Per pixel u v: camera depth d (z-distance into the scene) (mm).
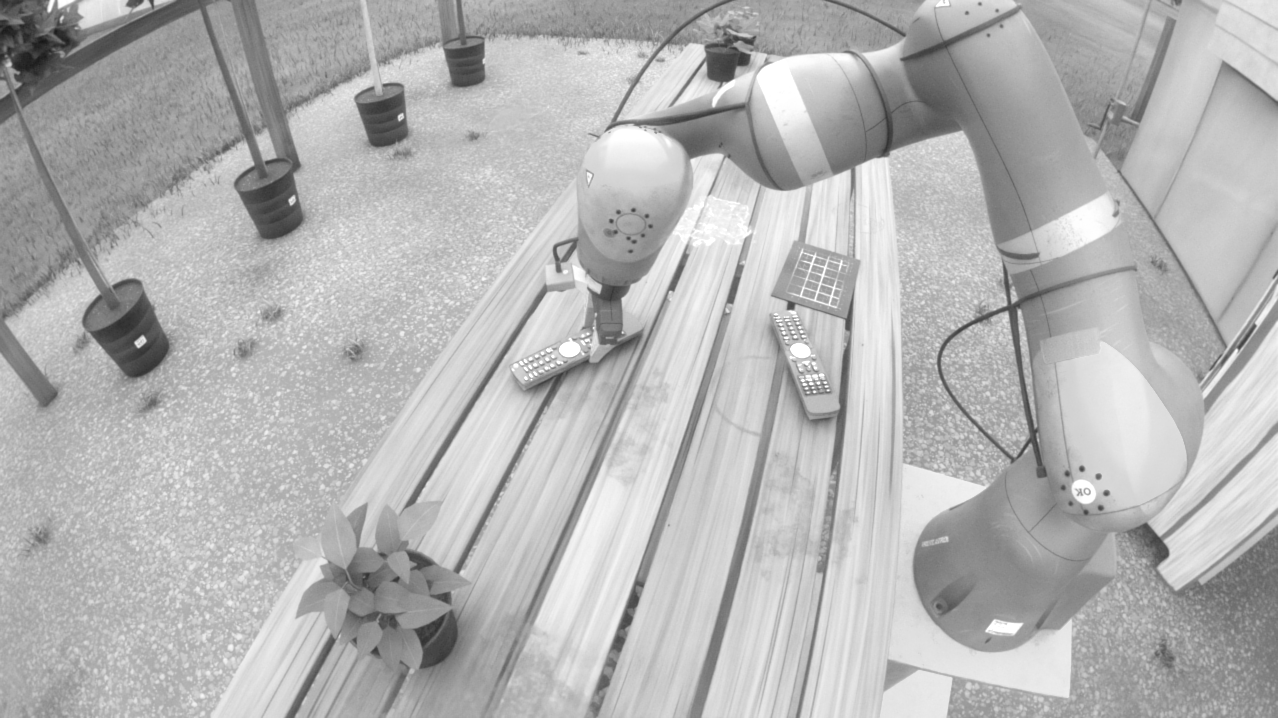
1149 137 2815
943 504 825
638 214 615
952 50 424
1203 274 2217
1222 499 1052
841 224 1134
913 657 663
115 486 1532
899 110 539
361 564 456
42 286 2366
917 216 2602
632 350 888
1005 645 642
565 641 586
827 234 1107
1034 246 463
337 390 1852
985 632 641
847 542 661
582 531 681
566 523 693
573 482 729
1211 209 2155
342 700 523
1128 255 422
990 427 1723
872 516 684
